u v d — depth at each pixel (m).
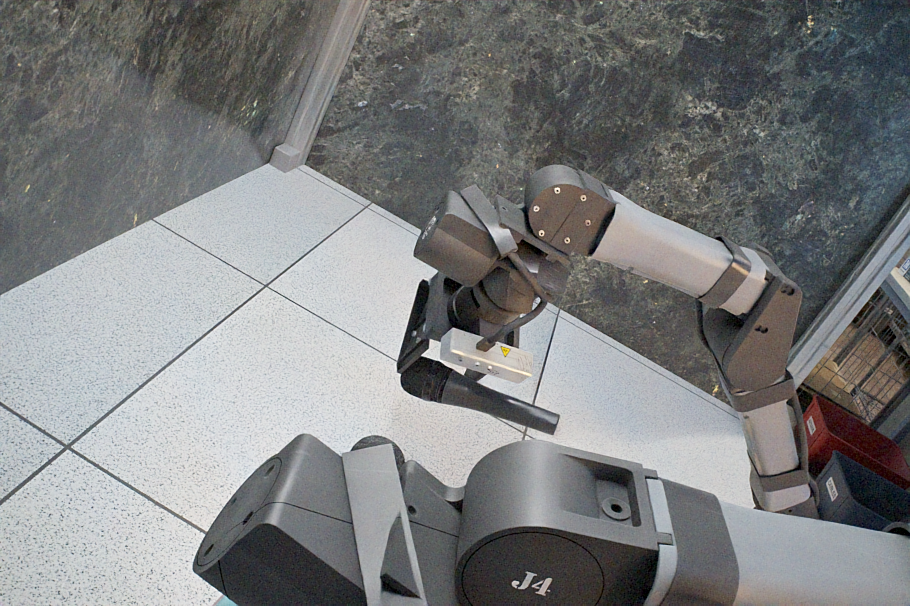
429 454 0.868
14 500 0.568
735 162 1.212
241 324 0.904
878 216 1.190
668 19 1.151
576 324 1.361
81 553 0.561
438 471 0.851
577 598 0.275
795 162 1.189
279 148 1.303
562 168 0.678
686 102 1.194
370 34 1.266
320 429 0.817
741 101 1.173
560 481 0.283
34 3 0.577
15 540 0.541
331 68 1.264
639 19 1.161
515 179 1.309
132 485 0.638
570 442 1.028
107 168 0.823
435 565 0.289
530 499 0.272
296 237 1.145
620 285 1.339
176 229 1.007
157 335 0.815
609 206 0.654
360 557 0.280
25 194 0.701
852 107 1.136
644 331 1.363
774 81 1.149
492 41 1.226
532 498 0.273
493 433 0.962
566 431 1.047
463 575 0.274
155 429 0.704
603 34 1.182
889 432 3.050
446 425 0.930
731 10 1.124
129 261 0.899
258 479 0.309
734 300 0.696
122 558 0.575
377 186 1.371
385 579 0.267
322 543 0.273
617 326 1.371
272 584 0.274
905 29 1.074
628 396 1.222
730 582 0.260
